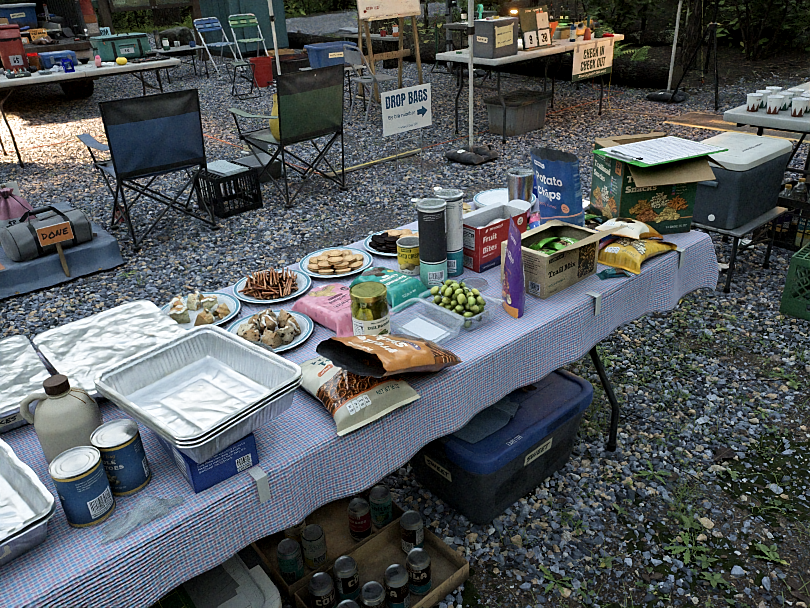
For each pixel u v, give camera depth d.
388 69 10.385
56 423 1.201
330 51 7.286
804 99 3.332
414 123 4.941
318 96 4.591
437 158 5.809
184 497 1.178
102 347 1.519
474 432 1.991
